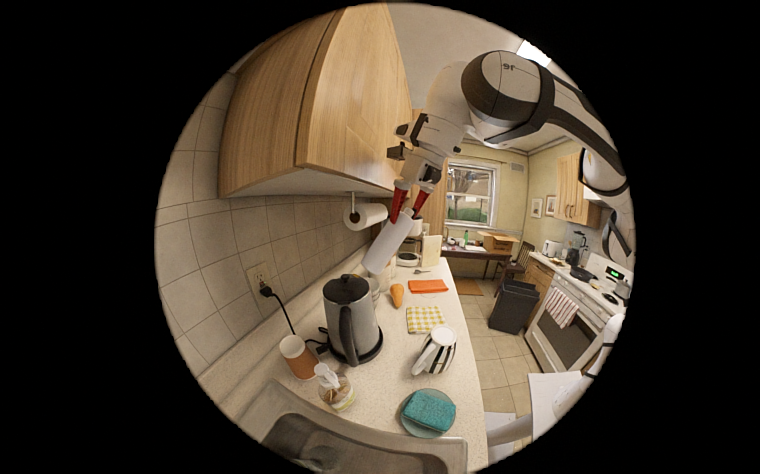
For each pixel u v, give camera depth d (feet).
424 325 1.505
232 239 0.703
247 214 0.820
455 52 1.389
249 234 0.860
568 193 2.741
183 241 0.304
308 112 0.306
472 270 8.362
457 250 6.013
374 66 0.570
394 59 0.906
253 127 0.348
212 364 0.312
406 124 0.690
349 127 0.569
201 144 0.280
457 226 7.814
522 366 2.510
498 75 0.182
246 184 0.435
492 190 7.029
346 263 2.604
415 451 0.322
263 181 0.466
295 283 1.436
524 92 0.176
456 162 6.830
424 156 0.694
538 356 2.420
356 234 3.032
